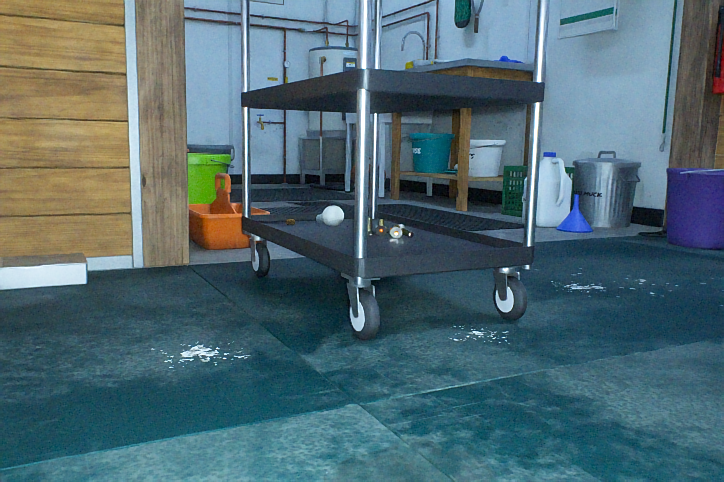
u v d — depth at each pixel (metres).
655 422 0.926
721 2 2.966
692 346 1.288
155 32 1.881
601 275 1.990
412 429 0.887
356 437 0.859
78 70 1.817
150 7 1.865
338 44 6.078
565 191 3.152
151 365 1.116
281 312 1.481
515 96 1.326
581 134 3.693
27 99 1.769
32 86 1.770
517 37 4.128
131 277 1.821
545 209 3.140
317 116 5.681
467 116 3.754
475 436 0.869
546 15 1.336
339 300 1.606
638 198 3.369
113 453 0.802
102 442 0.830
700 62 3.004
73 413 0.915
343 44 6.101
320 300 1.602
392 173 4.544
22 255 1.819
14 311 1.443
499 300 1.458
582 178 3.247
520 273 1.995
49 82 1.787
